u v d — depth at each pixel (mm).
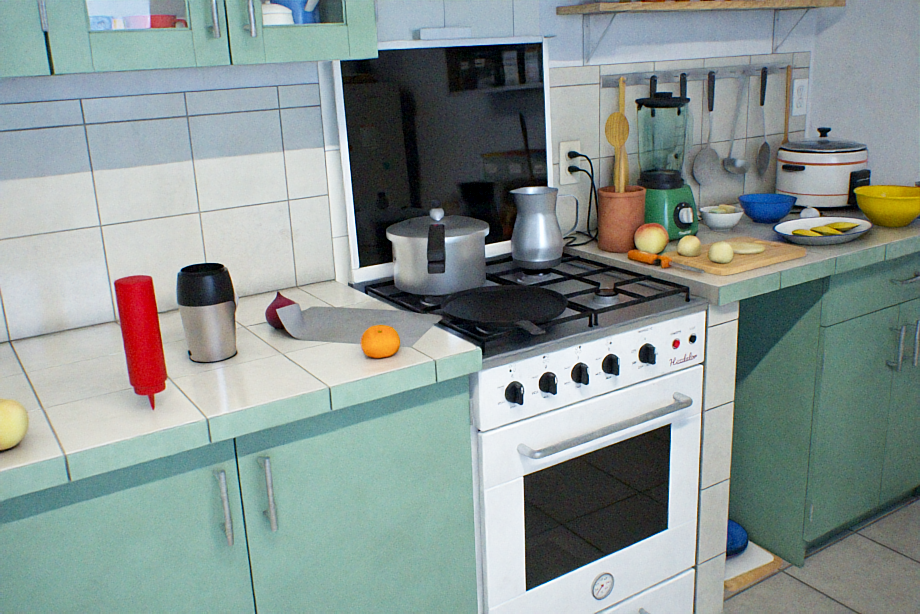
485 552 1732
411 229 1900
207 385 1451
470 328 1804
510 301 1831
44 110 1663
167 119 1788
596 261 2215
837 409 2316
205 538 1411
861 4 2671
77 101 1690
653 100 2235
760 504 2499
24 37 1347
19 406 1237
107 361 1585
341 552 1560
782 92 2780
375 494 1573
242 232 1926
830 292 2184
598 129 2407
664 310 1848
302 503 1495
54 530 1278
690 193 2315
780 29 2726
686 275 1985
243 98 1862
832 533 2561
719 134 2668
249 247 1942
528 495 1939
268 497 1413
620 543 1972
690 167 2631
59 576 1297
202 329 1531
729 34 2611
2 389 1472
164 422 1313
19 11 1335
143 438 1275
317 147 1977
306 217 2000
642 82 2450
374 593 1620
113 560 1336
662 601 2063
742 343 2444
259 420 1369
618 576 1957
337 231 2049
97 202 1752
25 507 1249
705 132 2633
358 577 1593
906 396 2493
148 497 1345
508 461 1703
